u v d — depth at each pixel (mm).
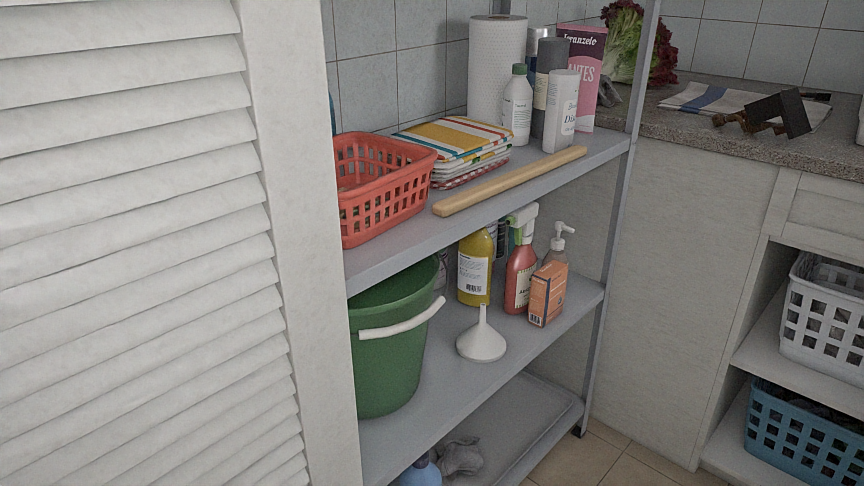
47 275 361
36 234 341
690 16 1633
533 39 1166
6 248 339
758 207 1136
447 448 1343
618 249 1393
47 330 366
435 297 1318
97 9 334
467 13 1231
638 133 1213
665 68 1425
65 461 403
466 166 921
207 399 484
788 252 1459
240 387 503
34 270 346
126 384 424
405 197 785
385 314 848
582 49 1132
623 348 1488
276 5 405
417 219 820
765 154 1058
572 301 1304
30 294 353
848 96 1412
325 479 629
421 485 1063
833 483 1308
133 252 395
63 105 337
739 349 1322
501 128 1009
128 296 400
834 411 1447
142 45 360
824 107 1252
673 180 1237
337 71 1023
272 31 409
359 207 710
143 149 374
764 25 1517
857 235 1028
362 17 1026
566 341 1617
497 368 1097
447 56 1228
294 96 441
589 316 1528
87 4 331
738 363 1287
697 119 1222
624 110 1288
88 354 389
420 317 858
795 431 1316
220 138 409
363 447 924
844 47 1417
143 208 392
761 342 1346
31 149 325
